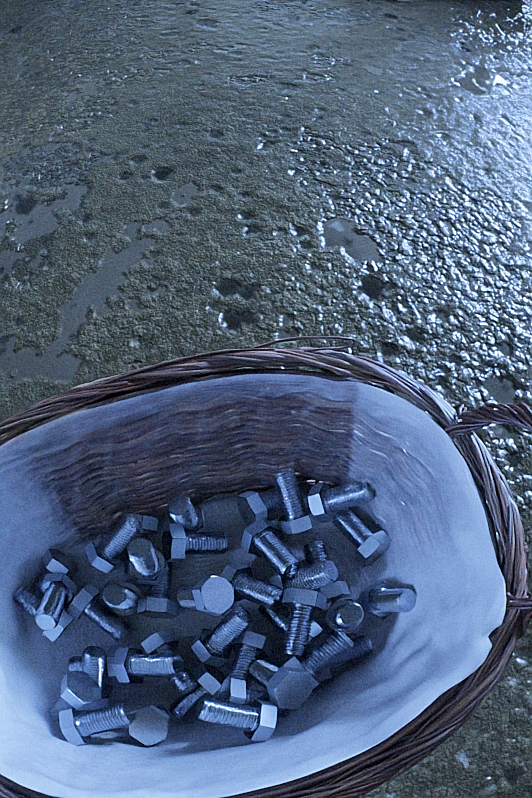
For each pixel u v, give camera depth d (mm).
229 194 647
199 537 438
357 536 444
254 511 441
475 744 397
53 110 743
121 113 730
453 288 589
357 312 574
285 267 598
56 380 543
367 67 783
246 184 654
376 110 727
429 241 617
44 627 385
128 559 423
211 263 600
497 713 408
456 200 648
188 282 590
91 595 414
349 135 698
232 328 566
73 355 555
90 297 584
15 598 407
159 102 736
